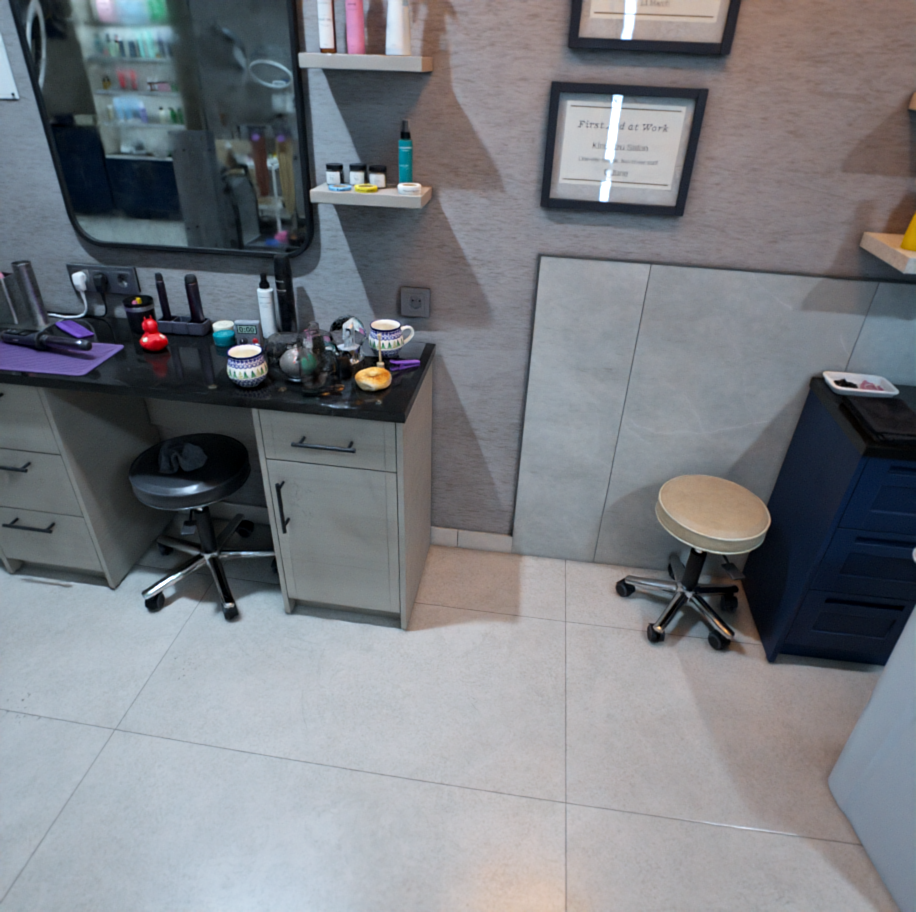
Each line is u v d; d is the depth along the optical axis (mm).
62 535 1962
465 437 2073
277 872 1364
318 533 1797
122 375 1648
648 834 1459
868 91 1425
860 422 1548
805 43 1396
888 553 1623
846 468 1552
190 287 1819
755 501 1829
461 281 1800
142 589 2077
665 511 1797
